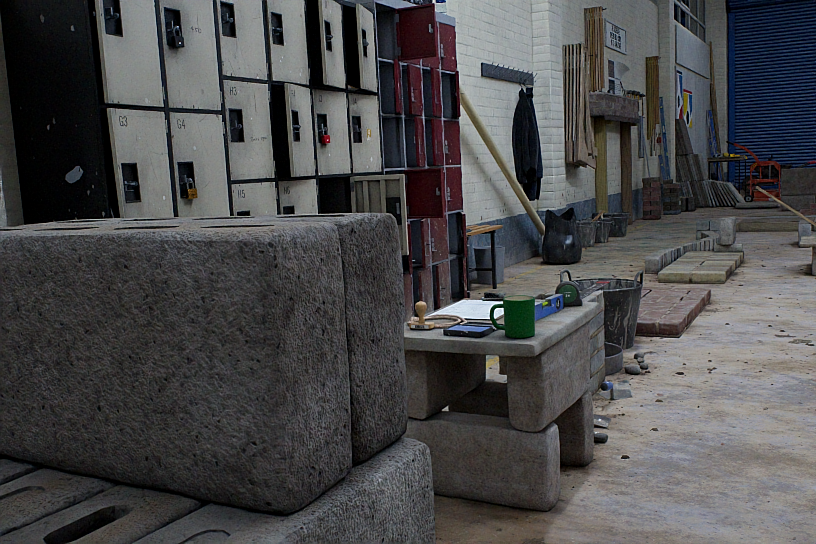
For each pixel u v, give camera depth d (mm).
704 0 17738
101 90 3005
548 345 2030
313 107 3673
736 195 13028
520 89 7272
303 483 616
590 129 8544
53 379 706
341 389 660
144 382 650
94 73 2594
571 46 8294
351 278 679
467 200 6274
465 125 6218
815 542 1854
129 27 2693
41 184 2785
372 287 707
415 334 2128
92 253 658
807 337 3854
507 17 6962
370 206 3951
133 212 2693
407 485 725
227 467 620
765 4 17577
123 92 2666
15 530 612
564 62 8331
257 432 600
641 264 6750
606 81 9936
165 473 654
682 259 6352
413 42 4327
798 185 11536
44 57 2689
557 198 7727
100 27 2572
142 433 660
